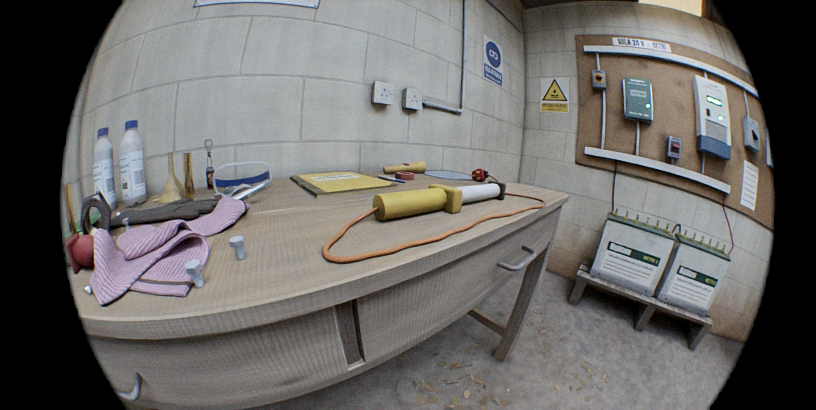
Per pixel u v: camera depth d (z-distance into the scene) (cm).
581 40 102.6
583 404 44.9
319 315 16.5
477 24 103.1
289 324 14.7
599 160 116.7
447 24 89.8
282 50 51.4
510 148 154.0
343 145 75.8
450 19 90.0
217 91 42.0
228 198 25.3
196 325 8.2
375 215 30.2
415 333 26.2
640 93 77.0
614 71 91.3
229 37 37.5
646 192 91.4
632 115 86.2
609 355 65.1
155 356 5.0
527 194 57.0
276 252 18.7
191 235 13.9
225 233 20.6
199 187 45.3
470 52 104.9
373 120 80.9
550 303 117.8
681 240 58.0
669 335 53.8
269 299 12.3
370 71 74.0
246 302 11.3
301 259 18.3
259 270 15.3
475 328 102.5
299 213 30.7
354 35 65.1
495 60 120.6
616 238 95.1
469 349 88.4
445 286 27.6
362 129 79.0
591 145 119.7
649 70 68.5
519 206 42.8
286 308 13.2
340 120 72.5
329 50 61.6
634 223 88.3
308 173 69.9
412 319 25.0
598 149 113.3
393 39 75.4
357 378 69.1
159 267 9.6
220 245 17.7
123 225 12.8
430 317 27.4
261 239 20.9
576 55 111.6
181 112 35.2
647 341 60.7
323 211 32.6
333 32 59.9
